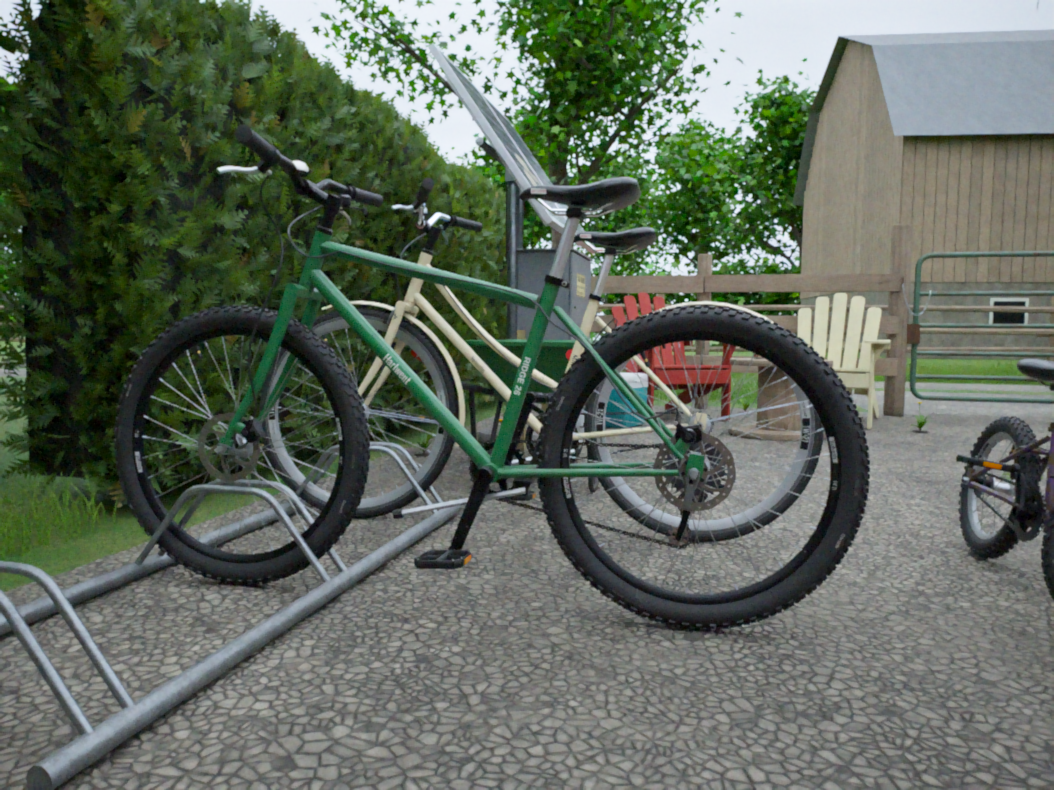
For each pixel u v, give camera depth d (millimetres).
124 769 1092
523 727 1208
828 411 1531
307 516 1860
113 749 1143
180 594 1812
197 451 2825
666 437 1551
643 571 2020
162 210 2532
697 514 2662
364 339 1760
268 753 1128
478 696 1313
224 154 2793
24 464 2688
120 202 2514
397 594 1825
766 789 1050
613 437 4638
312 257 1761
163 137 2527
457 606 1750
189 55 2775
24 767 1087
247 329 1830
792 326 6131
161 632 1582
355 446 1772
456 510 2567
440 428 2487
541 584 1904
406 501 2505
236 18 3047
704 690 1344
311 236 3597
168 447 2685
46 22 2562
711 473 1549
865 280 5978
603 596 1825
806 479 2222
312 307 1857
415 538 2218
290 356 1875
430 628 1610
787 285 6118
